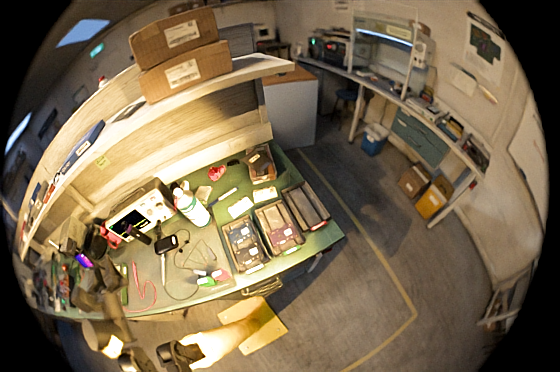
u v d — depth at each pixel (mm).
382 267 1034
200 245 521
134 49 189
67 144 309
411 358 491
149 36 191
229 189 655
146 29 174
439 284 799
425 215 1160
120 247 518
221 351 345
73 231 399
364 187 1484
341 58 1355
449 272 821
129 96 402
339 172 1620
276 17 2508
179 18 202
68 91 1171
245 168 714
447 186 948
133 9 980
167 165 656
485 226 716
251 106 690
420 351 498
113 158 513
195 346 298
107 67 1614
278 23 2598
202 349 305
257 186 650
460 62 505
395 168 1581
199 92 318
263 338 833
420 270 934
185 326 880
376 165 1630
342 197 1448
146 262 483
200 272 455
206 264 480
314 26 1895
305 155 1802
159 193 504
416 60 671
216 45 279
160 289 424
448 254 921
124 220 456
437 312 657
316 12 1644
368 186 1485
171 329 848
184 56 267
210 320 925
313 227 503
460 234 981
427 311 704
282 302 996
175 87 312
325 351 736
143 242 500
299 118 1585
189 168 712
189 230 558
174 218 596
